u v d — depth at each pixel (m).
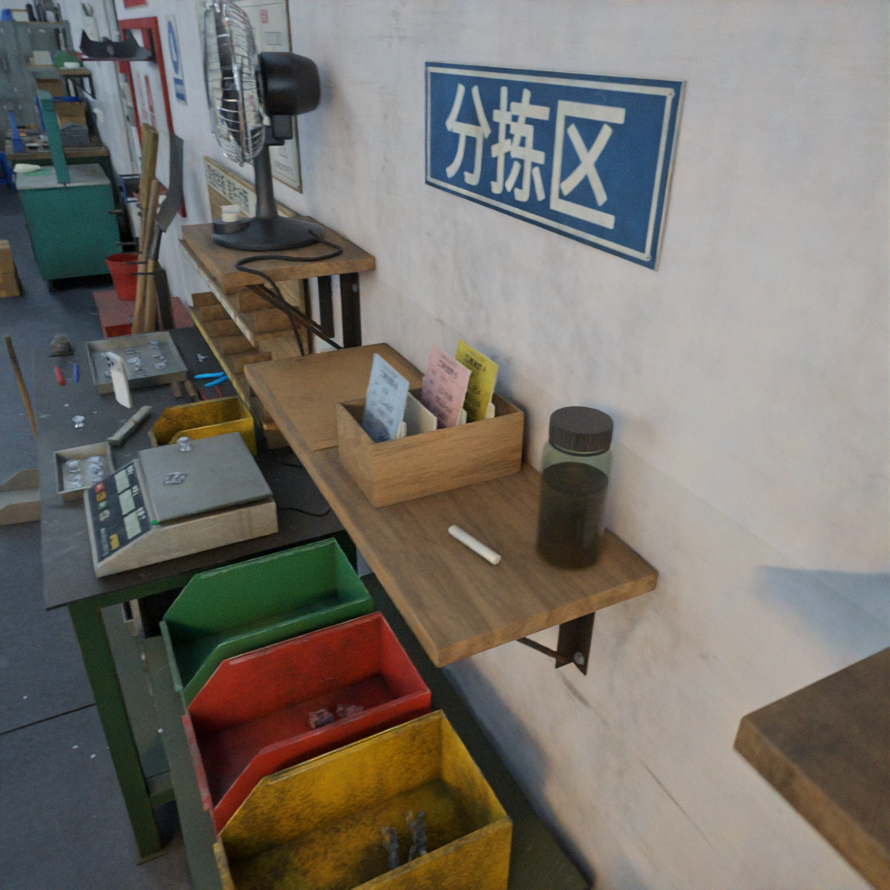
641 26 0.653
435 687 1.321
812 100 0.524
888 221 0.493
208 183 2.430
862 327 0.525
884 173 0.489
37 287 5.656
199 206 2.850
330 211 1.496
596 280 0.781
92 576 1.420
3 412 3.802
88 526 1.510
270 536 1.541
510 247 0.919
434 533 0.838
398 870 0.879
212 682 1.174
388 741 1.063
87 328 4.893
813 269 0.550
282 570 1.432
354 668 1.302
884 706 0.371
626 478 0.804
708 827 0.800
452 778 1.100
